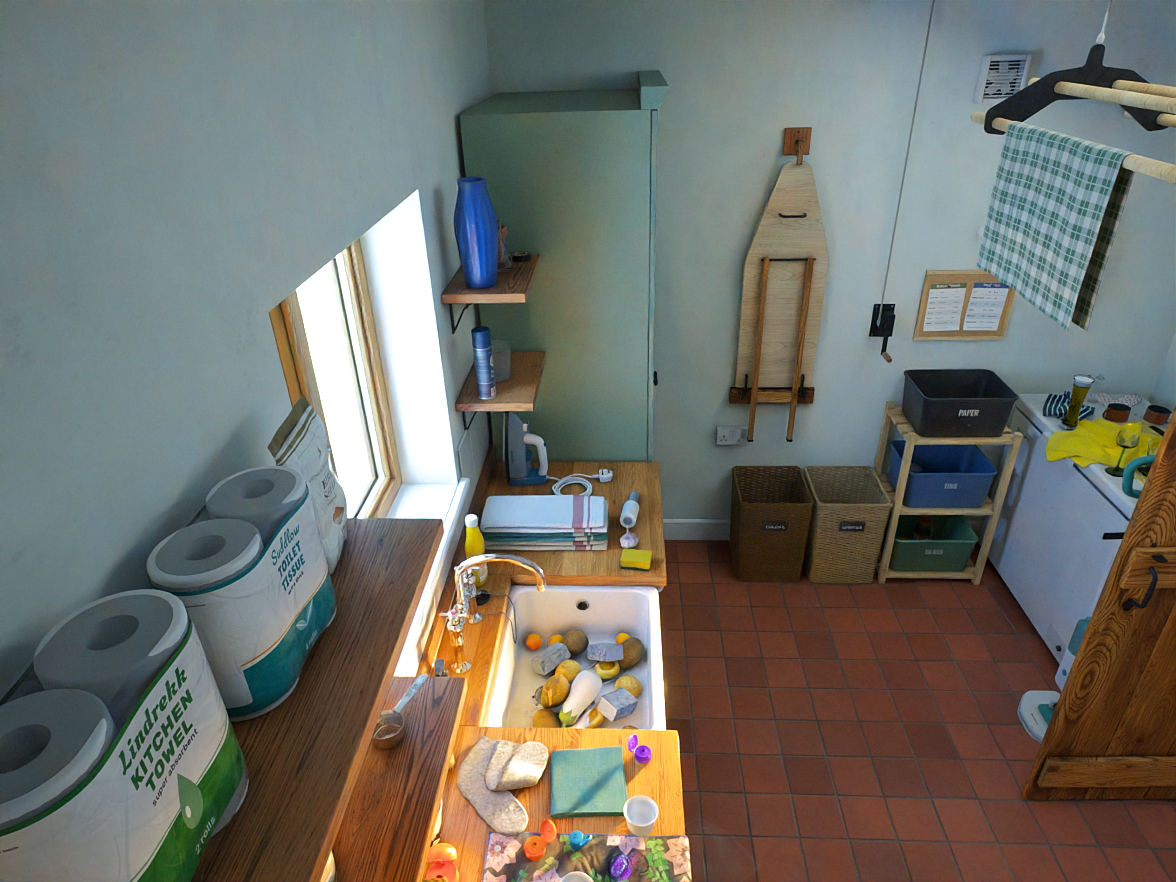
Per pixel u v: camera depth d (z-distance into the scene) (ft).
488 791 5.291
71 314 2.322
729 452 11.875
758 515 11.031
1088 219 4.668
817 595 11.408
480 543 7.075
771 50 9.101
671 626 10.909
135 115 2.625
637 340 8.449
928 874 7.686
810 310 10.506
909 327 10.727
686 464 12.021
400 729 3.887
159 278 2.758
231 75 3.262
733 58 9.163
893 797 8.455
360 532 3.684
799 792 8.533
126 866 1.845
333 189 4.390
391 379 7.030
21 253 2.131
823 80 9.233
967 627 10.719
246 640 2.551
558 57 9.249
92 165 2.414
